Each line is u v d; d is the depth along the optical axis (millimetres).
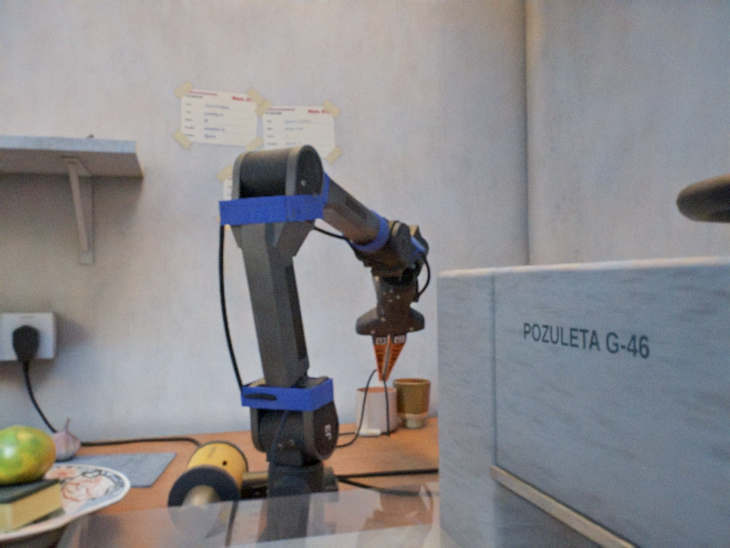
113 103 1273
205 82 1319
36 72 1239
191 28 1313
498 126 1485
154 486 955
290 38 1365
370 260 950
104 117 1269
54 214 1243
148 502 885
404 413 1312
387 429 1173
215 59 1325
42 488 757
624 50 1171
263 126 1347
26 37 1235
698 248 1007
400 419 1416
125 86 1279
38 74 1239
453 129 1457
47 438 784
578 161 1310
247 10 1343
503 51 1491
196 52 1315
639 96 1134
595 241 1258
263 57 1350
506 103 1491
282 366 715
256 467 1048
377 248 926
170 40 1302
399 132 1424
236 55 1336
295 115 1364
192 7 1314
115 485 799
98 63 1267
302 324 728
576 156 1316
